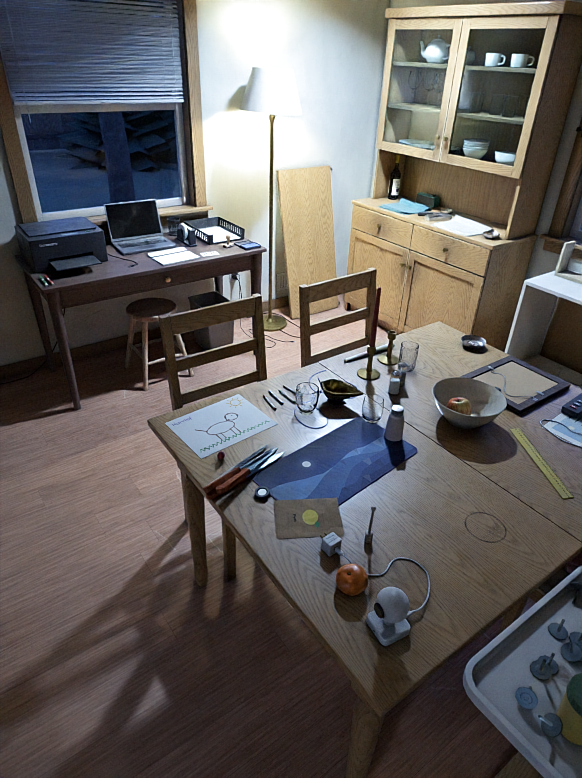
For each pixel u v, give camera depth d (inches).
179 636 73.85
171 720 64.61
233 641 73.49
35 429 112.12
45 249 107.13
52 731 63.15
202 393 81.10
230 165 138.14
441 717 65.94
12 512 92.21
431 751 62.68
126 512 93.09
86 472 101.42
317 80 141.66
